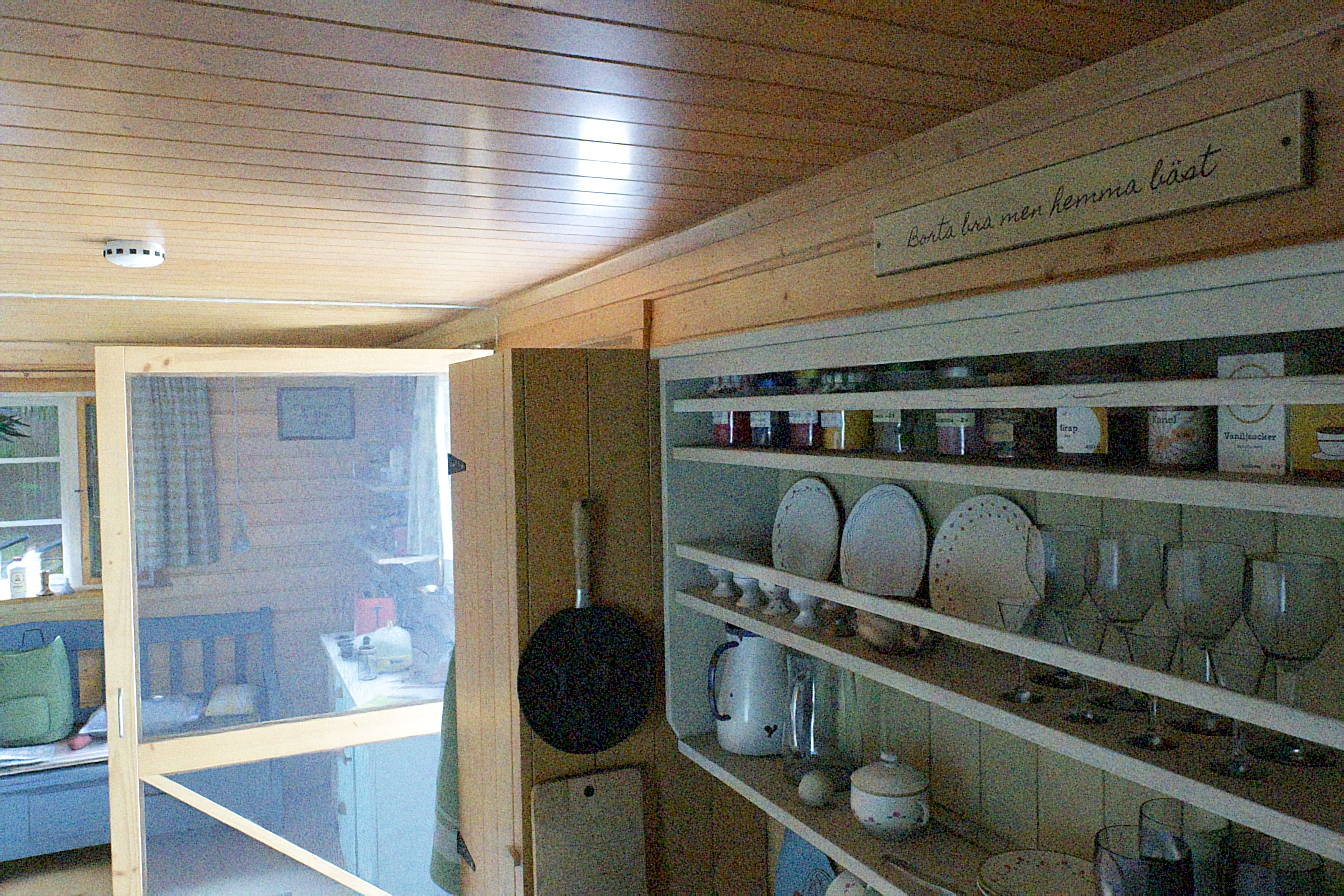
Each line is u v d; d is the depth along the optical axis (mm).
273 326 3901
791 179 1545
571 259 2313
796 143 1331
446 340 4002
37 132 1217
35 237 1914
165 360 2768
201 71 1013
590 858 1586
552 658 1565
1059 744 880
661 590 1671
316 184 1518
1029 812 1179
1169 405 775
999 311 899
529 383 1568
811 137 1302
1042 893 1018
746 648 1526
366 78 1043
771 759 1504
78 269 2330
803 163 1442
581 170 1461
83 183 1486
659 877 1679
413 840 3241
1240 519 928
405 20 892
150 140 1260
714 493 1628
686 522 1607
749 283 1775
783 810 1314
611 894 1598
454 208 1715
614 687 1600
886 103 1161
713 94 1117
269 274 2468
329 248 2100
